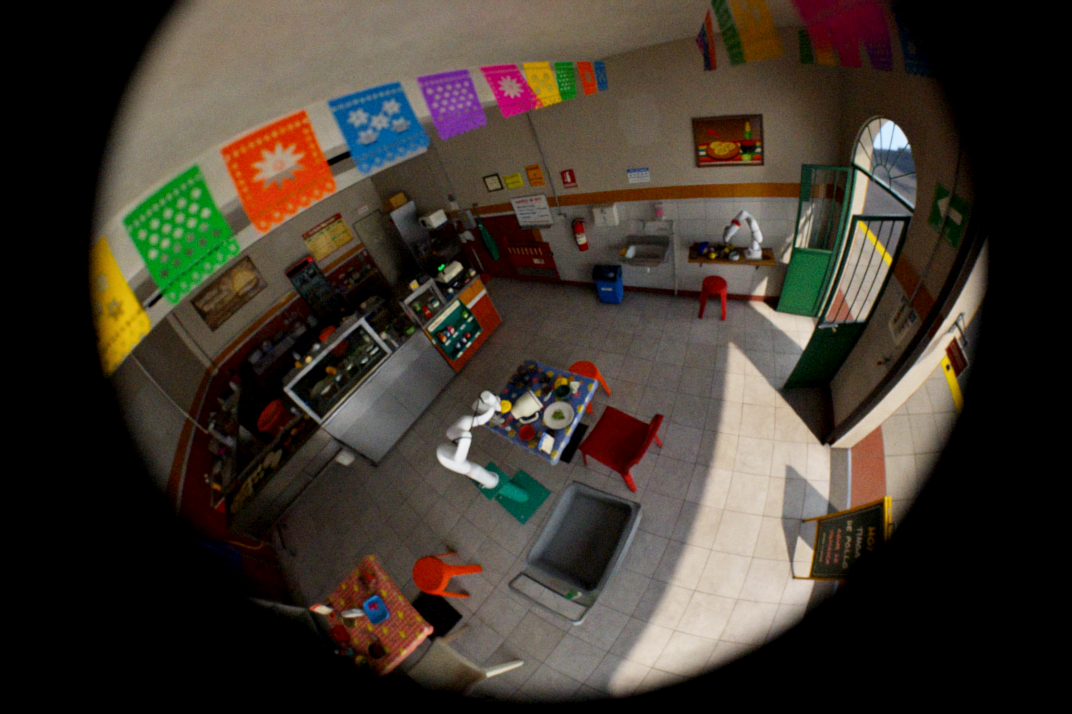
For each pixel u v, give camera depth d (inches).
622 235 125.88
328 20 14.21
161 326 65.82
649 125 89.60
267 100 19.56
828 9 4.26
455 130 35.14
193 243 12.13
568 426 61.75
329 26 15.16
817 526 22.03
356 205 224.43
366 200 232.66
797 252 74.76
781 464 45.54
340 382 95.51
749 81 60.06
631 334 117.21
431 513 65.90
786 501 35.66
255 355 131.87
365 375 91.11
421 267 218.41
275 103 21.55
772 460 48.21
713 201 92.06
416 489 75.39
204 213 18.31
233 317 129.39
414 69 38.53
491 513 64.17
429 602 35.02
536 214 147.10
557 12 33.22
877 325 33.72
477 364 131.29
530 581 41.67
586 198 124.66
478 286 141.13
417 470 83.25
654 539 44.72
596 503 41.52
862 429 30.22
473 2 23.27
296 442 65.32
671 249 115.34
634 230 120.63
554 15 34.30
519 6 28.00
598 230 131.88
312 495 70.76
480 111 38.37
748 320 96.29
